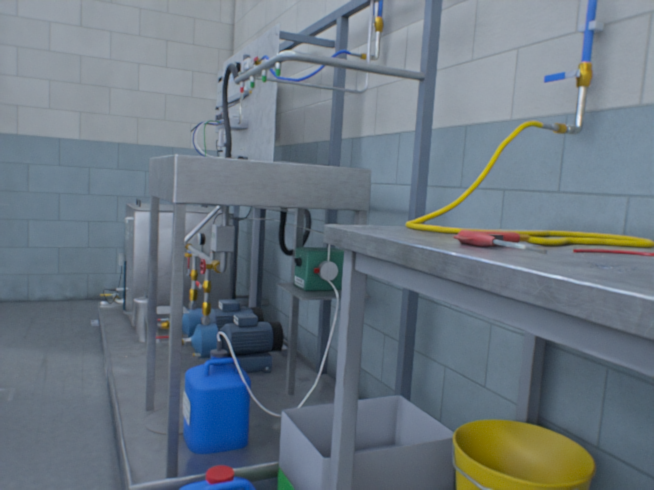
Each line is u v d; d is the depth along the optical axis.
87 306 3.981
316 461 1.332
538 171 1.483
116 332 3.005
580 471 1.186
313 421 1.610
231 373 1.791
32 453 1.897
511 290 0.673
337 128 2.329
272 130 2.268
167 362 2.575
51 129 3.942
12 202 3.900
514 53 1.568
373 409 1.692
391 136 2.176
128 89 4.117
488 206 1.661
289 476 1.497
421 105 1.735
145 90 4.167
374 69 1.646
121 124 4.128
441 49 1.882
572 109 1.383
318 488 1.320
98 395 2.420
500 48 1.620
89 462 1.861
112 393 2.150
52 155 3.966
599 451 1.303
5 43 3.761
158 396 2.175
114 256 4.228
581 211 1.356
